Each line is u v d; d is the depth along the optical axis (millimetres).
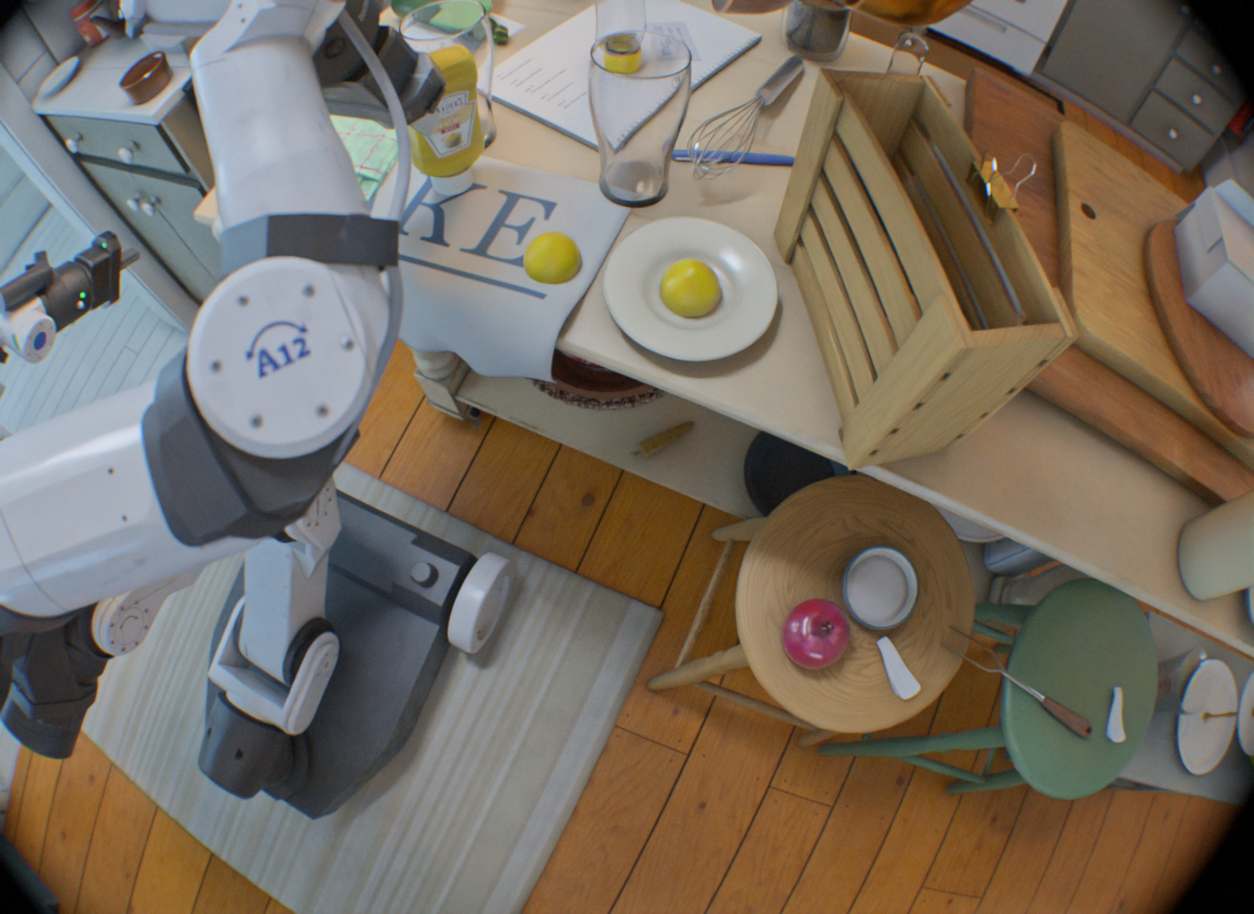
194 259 1232
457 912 1098
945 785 1164
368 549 1190
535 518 1409
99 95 731
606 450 1246
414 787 1201
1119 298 481
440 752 1229
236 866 1109
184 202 957
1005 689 679
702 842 1157
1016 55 1872
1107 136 1901
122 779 1171
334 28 314
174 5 235
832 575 738
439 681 1283
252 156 241
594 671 1287
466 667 1293
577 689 1275
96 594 220
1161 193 544
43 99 771
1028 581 996
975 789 1018
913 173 452
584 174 600
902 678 683
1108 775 612
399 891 1112
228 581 1358
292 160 246
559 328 524
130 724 1221
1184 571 432
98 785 1157
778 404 511
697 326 530
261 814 1163
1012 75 1990
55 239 1832
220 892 1084
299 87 251
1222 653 752
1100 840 1054
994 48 1907
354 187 274
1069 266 497
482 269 555
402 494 1427
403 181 306
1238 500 374
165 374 219
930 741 863
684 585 1351
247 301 218
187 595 1345
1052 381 479
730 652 838
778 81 614
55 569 197
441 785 1203
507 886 1123
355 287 264
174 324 1587
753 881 1118
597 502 1418
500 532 1400
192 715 1240
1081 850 1054
